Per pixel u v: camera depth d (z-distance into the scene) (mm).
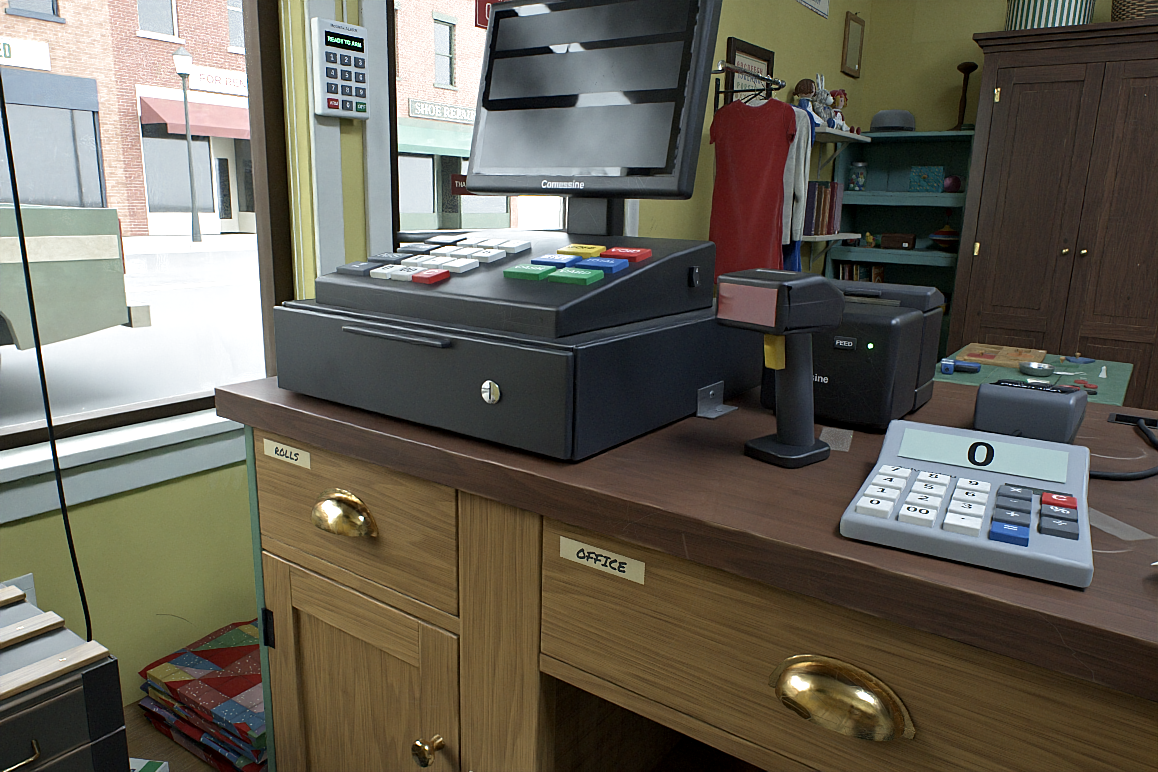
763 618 601
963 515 547
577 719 900
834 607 567
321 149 1558
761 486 666
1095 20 3459
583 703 906
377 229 1697
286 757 1037
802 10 3308
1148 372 3118
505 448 748
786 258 2746
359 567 879
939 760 542
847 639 565
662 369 800
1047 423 774
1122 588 502
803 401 723
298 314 872
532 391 699
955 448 664
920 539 537
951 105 3832
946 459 658
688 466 711
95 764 888
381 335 782
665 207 2663
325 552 911
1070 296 3224
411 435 781
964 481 616
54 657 877
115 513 1359
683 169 870
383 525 842
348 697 946
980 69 3738
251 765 1199
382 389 813
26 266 1109
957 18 3757
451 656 815
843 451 766
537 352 689
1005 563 514
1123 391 2038
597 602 692
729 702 631
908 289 893
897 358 804
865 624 556
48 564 1285
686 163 870
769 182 2560
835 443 791
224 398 941
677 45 877
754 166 2582
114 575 1373
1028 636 477
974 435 672
